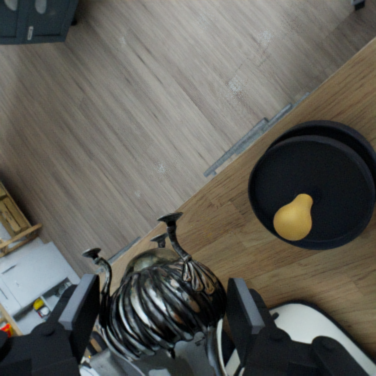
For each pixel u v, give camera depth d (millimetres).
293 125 314
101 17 1519
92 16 1553
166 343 109
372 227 307
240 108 1276
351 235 264
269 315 115
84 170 2255
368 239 315
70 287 126
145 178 1861
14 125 2685
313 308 382
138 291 119
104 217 2377
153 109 1576
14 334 2757
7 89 2493
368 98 260
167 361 112
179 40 1312
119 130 1814
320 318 370
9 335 2707
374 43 240
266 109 1210
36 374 69
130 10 1394
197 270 125
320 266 366
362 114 269
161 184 1793
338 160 251
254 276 442
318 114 294
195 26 1238
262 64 1143
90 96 1842
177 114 1493
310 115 299
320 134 291
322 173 264
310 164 267
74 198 2547
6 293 2711
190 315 114
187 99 1419
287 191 292
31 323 2975
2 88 2547
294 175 281
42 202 3013
